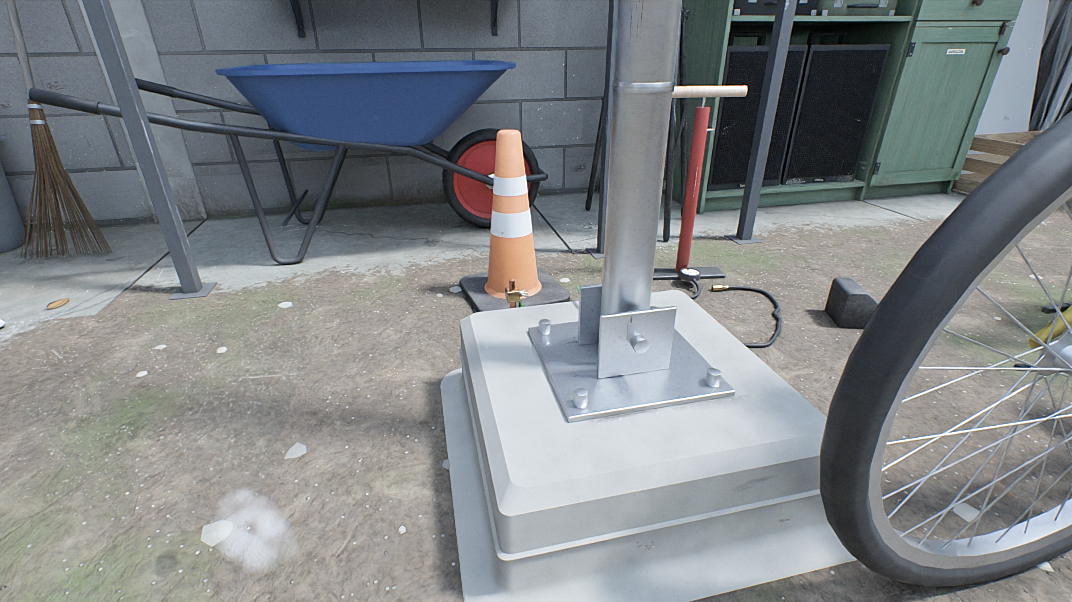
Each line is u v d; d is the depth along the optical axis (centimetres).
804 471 68.1
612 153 68.6
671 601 65.6
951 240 41.5
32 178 197.5
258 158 212.2
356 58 204.7
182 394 106.6
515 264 138.2
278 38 196.1
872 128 221.8
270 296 148.0
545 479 61.5
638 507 63.5
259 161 213.2
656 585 66.9
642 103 63.2
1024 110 261.0
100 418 99.9
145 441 93.9
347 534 75.6
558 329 92.0
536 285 145.0
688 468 64.2
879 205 226.0
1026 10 248.3
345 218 215.6
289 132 154.4
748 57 195.5
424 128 162.3
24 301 146.8
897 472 85.6
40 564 71.6
